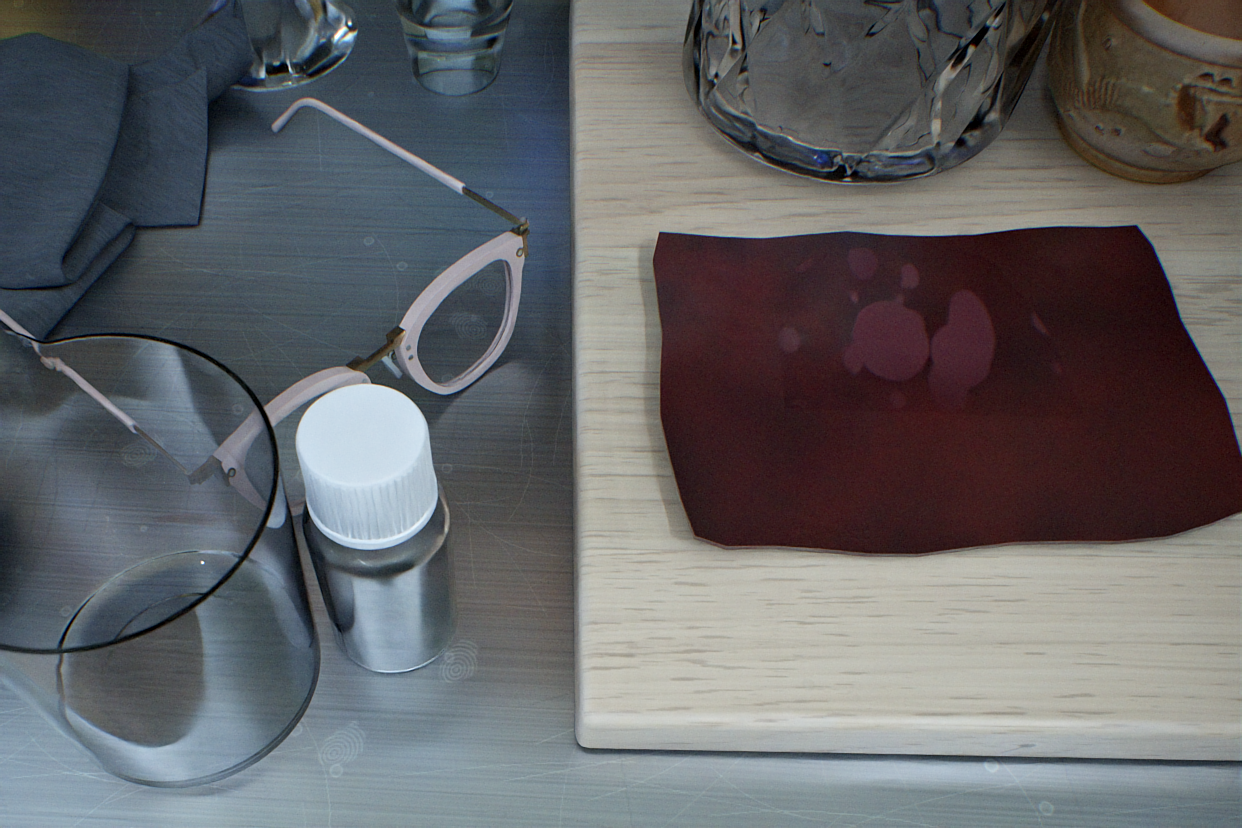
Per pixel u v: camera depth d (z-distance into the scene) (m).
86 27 0.457
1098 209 0.370
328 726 0.317
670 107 0.396
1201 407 0.324
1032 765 0.307
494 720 0.317
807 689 0.295
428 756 0.312
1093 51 0.345
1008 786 0.305
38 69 0.401
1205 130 0.340
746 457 0.323
